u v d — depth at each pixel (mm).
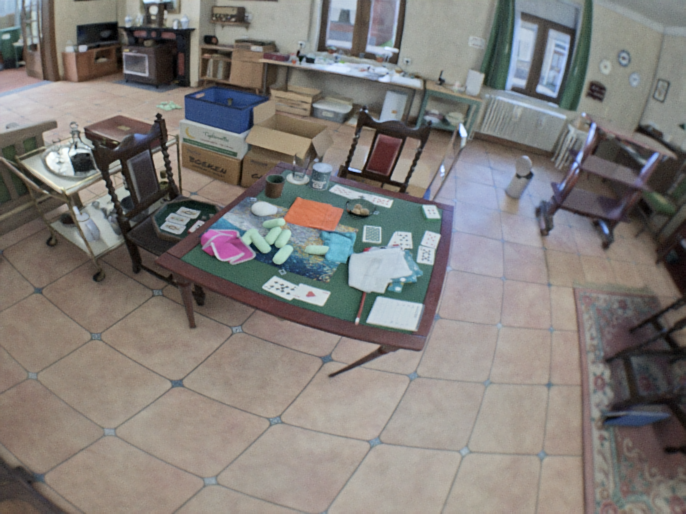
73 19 4917
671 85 994
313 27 3976
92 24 5024
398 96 3327
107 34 5260
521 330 772
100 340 995
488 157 2854
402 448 308
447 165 2708
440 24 3102
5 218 1411
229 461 358
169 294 1358
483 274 1313
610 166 1185
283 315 649
